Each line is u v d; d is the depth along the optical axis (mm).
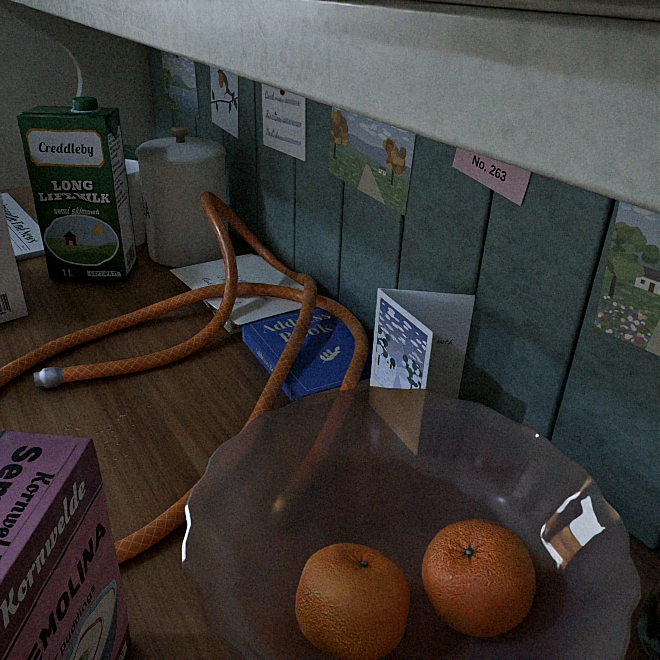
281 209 767
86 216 716
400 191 561
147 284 757
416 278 574
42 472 262
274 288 690
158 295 732
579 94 135
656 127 123
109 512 440
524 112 148
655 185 126
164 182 746
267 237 819
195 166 742
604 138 133
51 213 712
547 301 451
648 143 125
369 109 198
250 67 258
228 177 879
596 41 129
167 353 600
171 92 984
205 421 532
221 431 522
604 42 127
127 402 552
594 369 431
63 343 611
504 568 330
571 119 138
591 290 419
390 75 186
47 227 720
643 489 421
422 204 542
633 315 394
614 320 407
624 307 398
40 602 244
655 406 398
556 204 425
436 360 535
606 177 134
